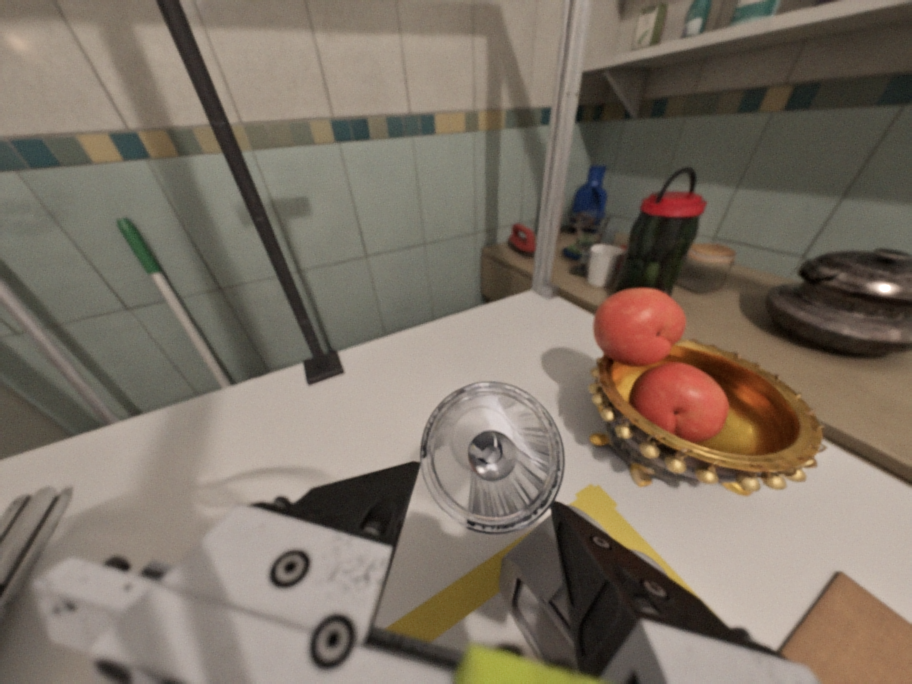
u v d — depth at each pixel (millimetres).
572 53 437
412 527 297
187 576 59
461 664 53
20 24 481
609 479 324
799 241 734
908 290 440
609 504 303
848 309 492
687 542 273
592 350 505
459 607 245
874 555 256
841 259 504
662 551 268
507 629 233
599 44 928
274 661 51
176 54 569
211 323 832
